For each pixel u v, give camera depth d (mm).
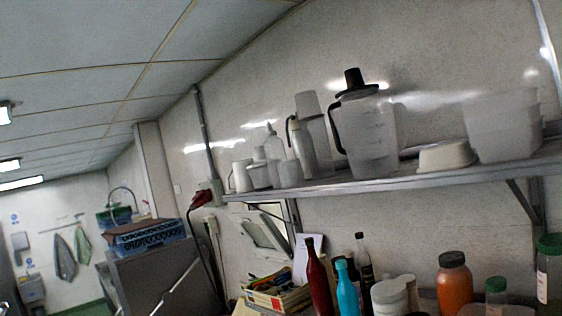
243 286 2100
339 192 833
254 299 1334
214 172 2057
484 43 746
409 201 1037
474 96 802
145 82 1736
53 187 5333
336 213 1318
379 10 977
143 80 1693
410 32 913
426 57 892
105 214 4337
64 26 899
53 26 872
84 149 3286
